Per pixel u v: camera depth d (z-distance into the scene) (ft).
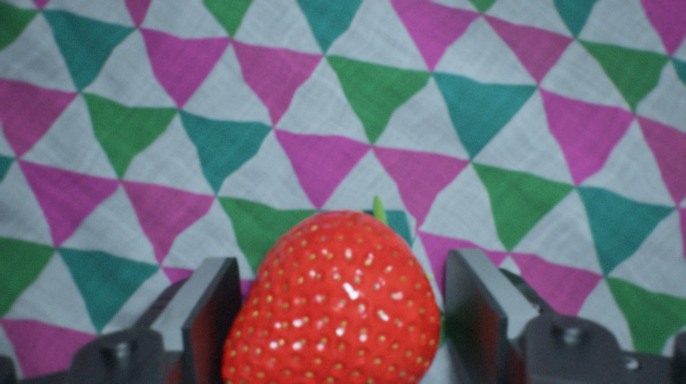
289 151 0.428
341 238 0.300
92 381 0.199
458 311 0.340
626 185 0.401
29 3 0.435
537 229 0.420
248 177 0.426
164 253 0.422
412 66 0.398
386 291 0.284
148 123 0.429
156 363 0.211
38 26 0.434
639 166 0.399
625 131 0.399
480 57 0.395
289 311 0.285
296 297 0.287
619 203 0.404
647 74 0.426
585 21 0.434
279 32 0.412
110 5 0.434
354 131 0.426
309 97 0.423
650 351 0.419
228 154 0.428
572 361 0.203
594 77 0.410
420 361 0.301
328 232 0.304
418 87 0.403
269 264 0.315
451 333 0.365
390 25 0.398
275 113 0.428
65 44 0.433
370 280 0.285
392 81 0.405
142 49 0.433
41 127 0.429
